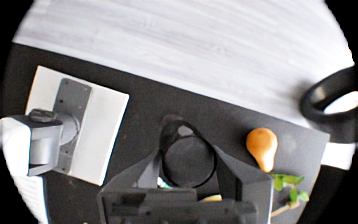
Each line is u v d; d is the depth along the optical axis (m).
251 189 0.092
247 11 1.128
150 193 0.090
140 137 0.351
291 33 1.182
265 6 1.144
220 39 1.114
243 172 0.104
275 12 1.157
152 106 0.351
